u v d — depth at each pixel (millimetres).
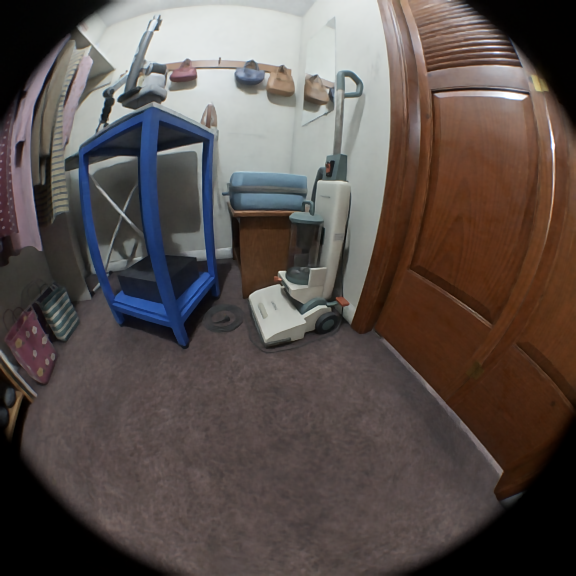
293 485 235
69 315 461
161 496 131
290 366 588
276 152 1170
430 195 433
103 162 699
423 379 496
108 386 351
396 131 406
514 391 142
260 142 1097
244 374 542
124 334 580
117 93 466
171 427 324
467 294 351
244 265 851
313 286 696
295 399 473
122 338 558
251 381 520
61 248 506
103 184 773
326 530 110
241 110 931
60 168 264
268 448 328
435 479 155
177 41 402
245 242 803
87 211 377
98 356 433
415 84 289
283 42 662
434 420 336
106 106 294
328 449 326
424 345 494
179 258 740
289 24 537
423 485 156
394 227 529
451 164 326
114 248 1009
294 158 1179
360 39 306
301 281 688
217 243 1337
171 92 672
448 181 355
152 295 580
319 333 746
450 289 410
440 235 424
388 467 246
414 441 295
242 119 969
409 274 558
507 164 160
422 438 295
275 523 134
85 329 517
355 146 619
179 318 551
